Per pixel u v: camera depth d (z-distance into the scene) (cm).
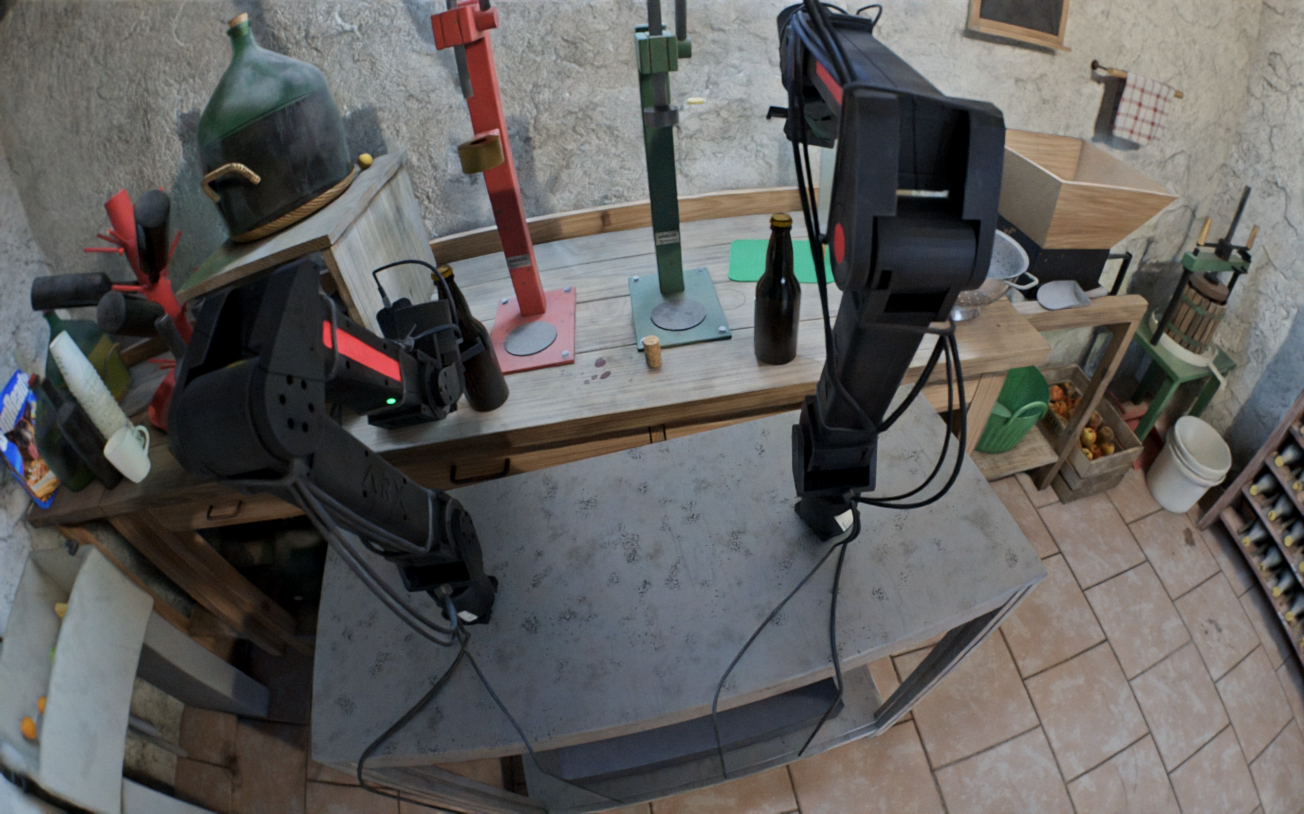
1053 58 99.8
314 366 24.5
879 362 36.7
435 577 46.5
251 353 23.4
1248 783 79.6
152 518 71.8
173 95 59.6
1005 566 53.1
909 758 109.8
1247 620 117.3
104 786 36.4
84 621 50.0
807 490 52.8
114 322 47.0
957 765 106.9
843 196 27.7
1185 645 118.0
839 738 103.5
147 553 78.6
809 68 37.5
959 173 27.8
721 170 112.8
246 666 118.1
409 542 36.0
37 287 40.4
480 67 59.4
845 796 104.6
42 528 60.4
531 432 74.0
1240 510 147.0
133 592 68.6
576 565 55.3
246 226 58.1
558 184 107.7
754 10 87.7
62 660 39.6
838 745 103.6
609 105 97.6
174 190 74.8
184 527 76.5
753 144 110.0
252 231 58.8
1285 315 116.9
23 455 49.5
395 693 43.9
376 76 78.5
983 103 23.7
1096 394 131.1
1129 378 203.8
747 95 101.4
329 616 49.2
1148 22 89.5
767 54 95.3
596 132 101.2
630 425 77.0
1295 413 100.3
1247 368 139.1
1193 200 136.6
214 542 112.8
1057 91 106.6
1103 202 89.0
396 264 52.2
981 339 84.8
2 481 45.9
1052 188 87.1
